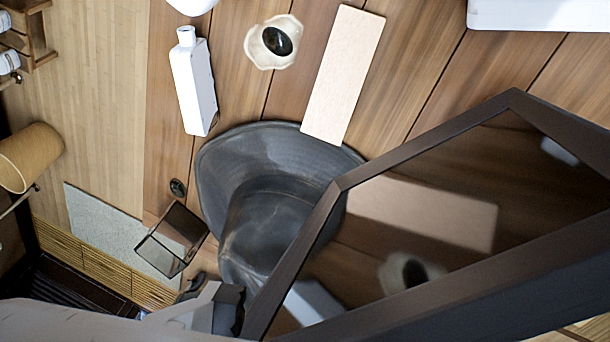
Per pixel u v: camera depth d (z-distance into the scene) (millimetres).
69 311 107
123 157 1920
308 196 496
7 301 107
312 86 457
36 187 2380
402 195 213
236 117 521
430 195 190
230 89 501
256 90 488
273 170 517
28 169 1834
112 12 1485
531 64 362
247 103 503
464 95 399
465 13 360
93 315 107
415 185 217
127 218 2166
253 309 165
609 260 83
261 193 500
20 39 1510
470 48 374
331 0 399
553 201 124
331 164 498
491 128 235
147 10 1423
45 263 2806
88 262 2690
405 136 447
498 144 203
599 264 84
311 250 211
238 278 476
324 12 408
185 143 583
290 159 506
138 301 2720
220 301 137
